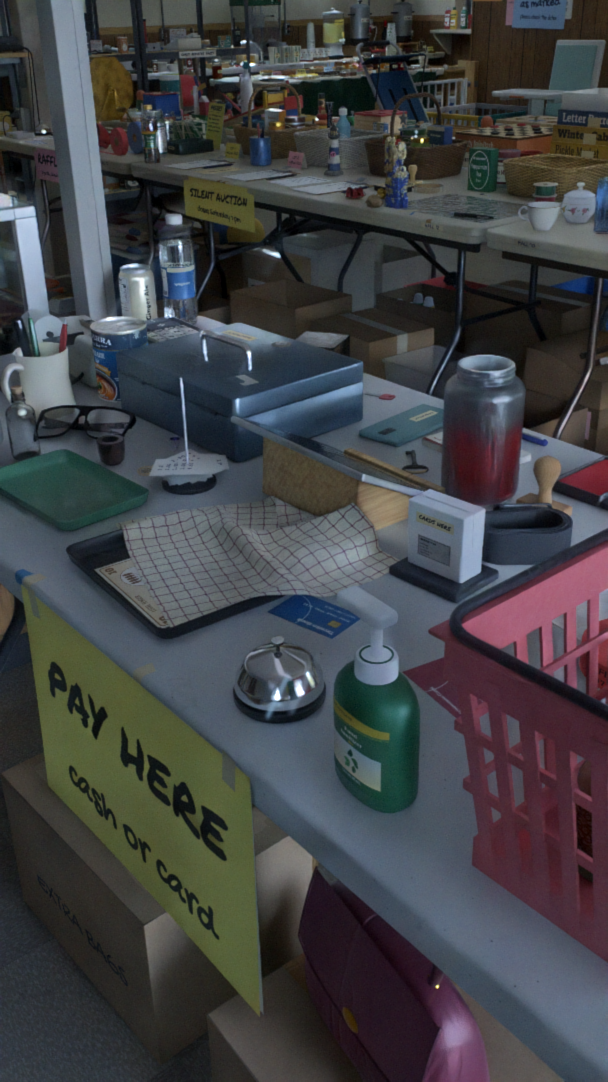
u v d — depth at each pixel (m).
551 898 0.710
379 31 11.219
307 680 0.921
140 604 1.100
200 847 0.994
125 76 4.779
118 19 9.429
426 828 0.801
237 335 1.664
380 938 1.122
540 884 0.710
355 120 4.272
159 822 1.056
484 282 5.354
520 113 6.850
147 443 1.514
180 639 1.046
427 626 1.057
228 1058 1.253
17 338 1.553
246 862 0.923
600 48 6.356
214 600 1.102
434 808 0.820
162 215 4.828
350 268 4.783
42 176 4.703
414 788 0.814
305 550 1.173
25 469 1.422
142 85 7.142
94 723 1.117
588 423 3.259
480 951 0.698
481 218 2.938
